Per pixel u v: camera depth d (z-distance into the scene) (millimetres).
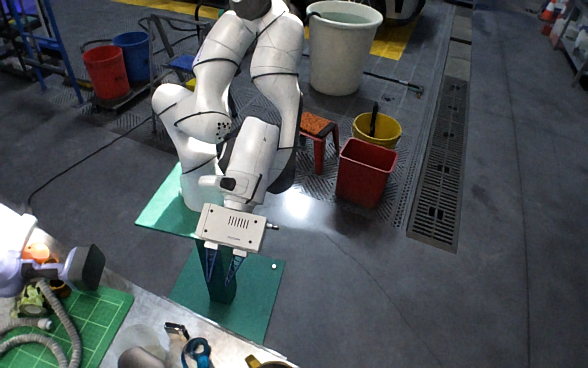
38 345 586
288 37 753
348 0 3926
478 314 1618
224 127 851
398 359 1448
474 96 3260
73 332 598
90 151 2310
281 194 2130
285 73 753
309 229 1944
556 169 2511
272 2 778
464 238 1965
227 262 1388
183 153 947
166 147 2391
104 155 2289
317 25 2664
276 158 764
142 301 680
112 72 2430
